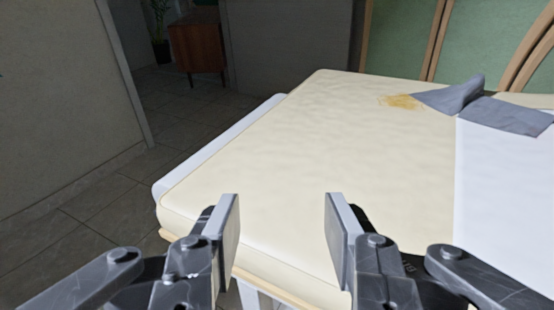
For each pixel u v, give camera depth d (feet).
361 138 1.782
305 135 1.848
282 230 1.218
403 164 1.545
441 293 0.243
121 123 5.381
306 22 6.083
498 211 1.234
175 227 1.389
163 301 0.184
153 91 8.757
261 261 1.164
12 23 3.833
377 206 1.302
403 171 1.496
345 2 5.448
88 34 4.497
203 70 8.116
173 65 10.841
